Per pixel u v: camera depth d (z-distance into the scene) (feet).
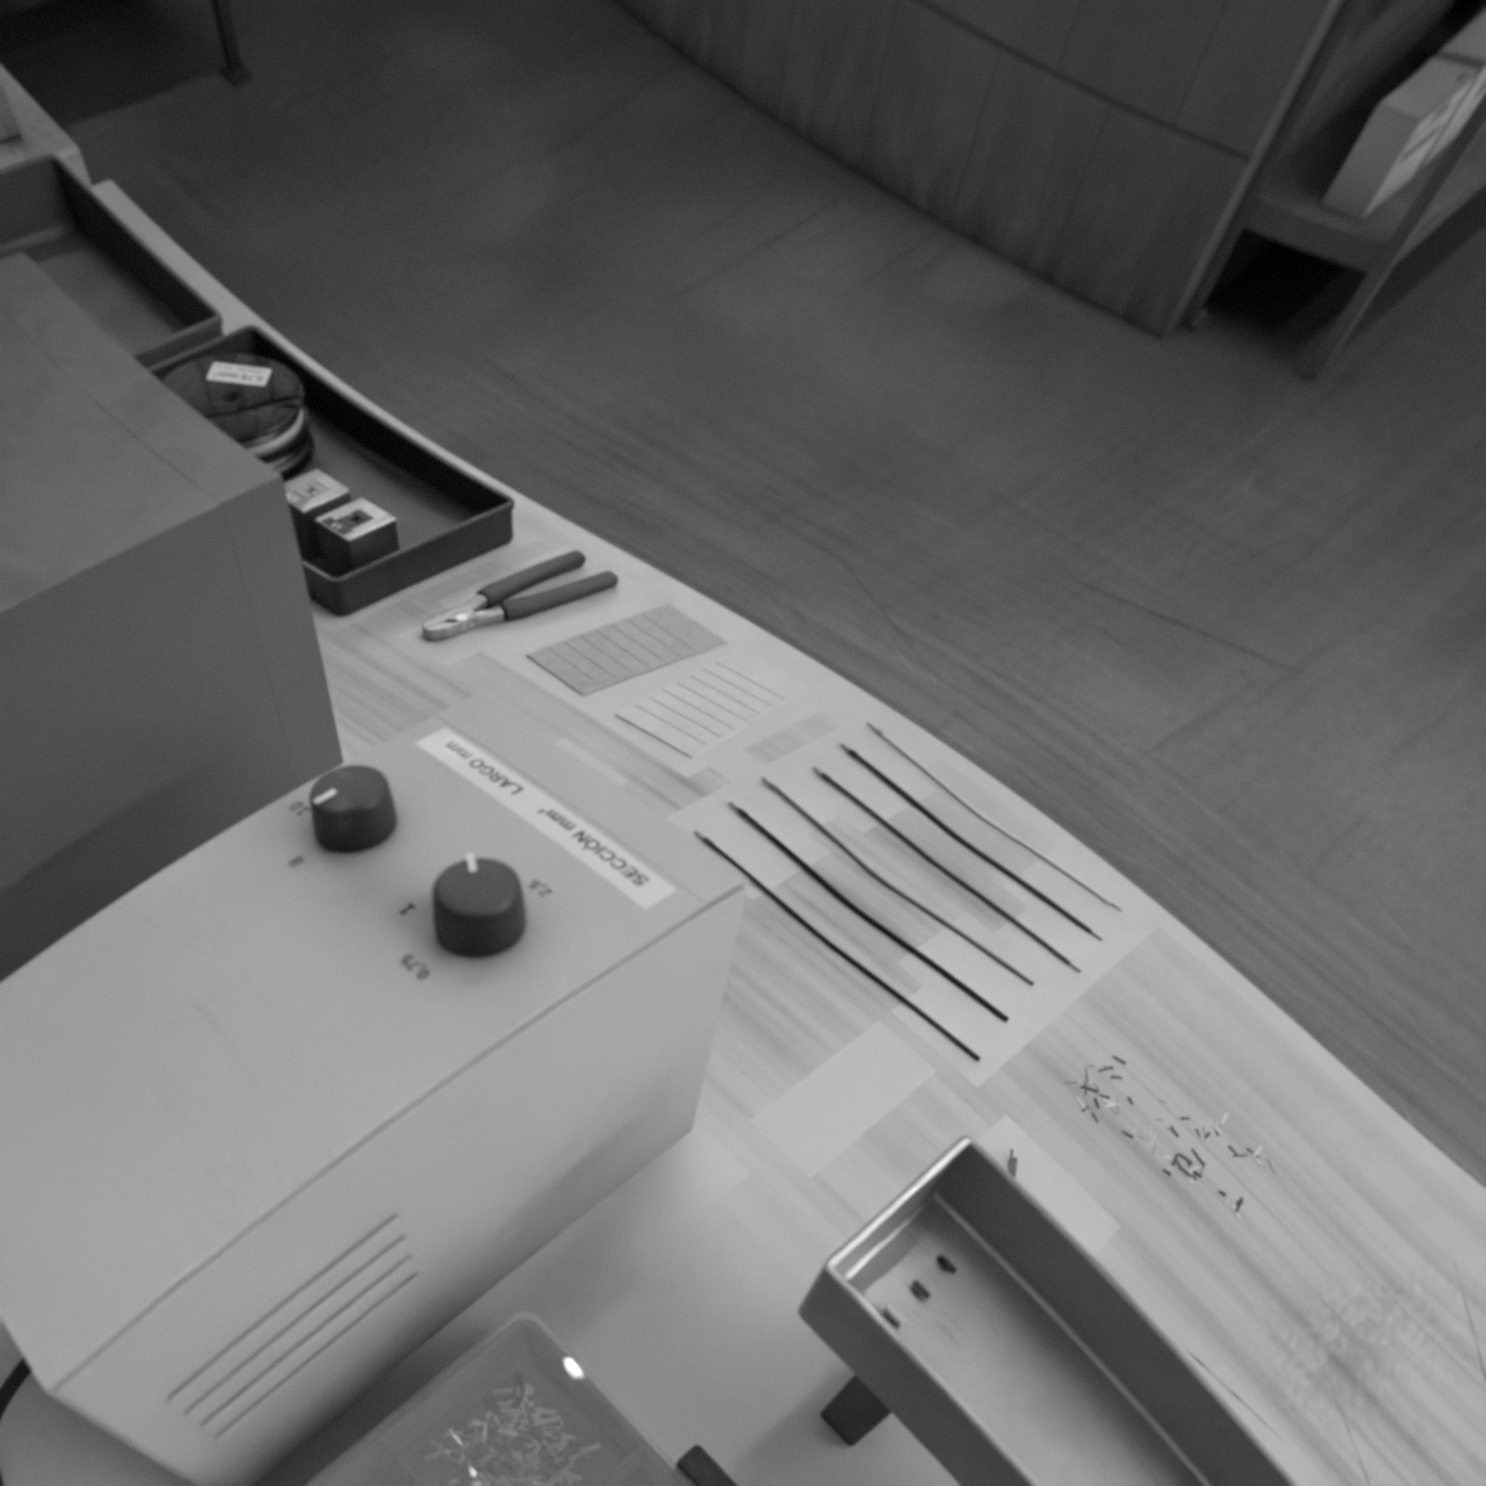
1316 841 5.718
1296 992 5.268
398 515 2.039
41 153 2.564
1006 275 8.044
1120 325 7.759
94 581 0.987
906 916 1.602
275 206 8.424
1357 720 6.124
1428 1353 1.356
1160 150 7.299
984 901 1.622
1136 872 5.543
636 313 7.936
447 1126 0.915
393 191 8.538
